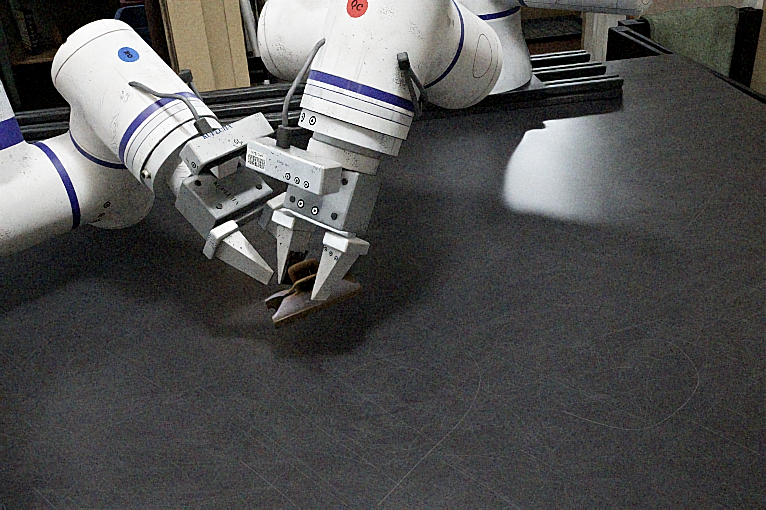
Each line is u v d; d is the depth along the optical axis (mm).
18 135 843
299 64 879
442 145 1219
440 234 993
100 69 802
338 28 702
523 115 1303
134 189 913
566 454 672
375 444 694
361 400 743
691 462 658
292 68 890
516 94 1296
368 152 732
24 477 683
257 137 780
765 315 819
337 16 705
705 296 853
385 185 1115
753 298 845
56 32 4119
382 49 693
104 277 949
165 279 938
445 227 1007
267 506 642
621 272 900
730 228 968
